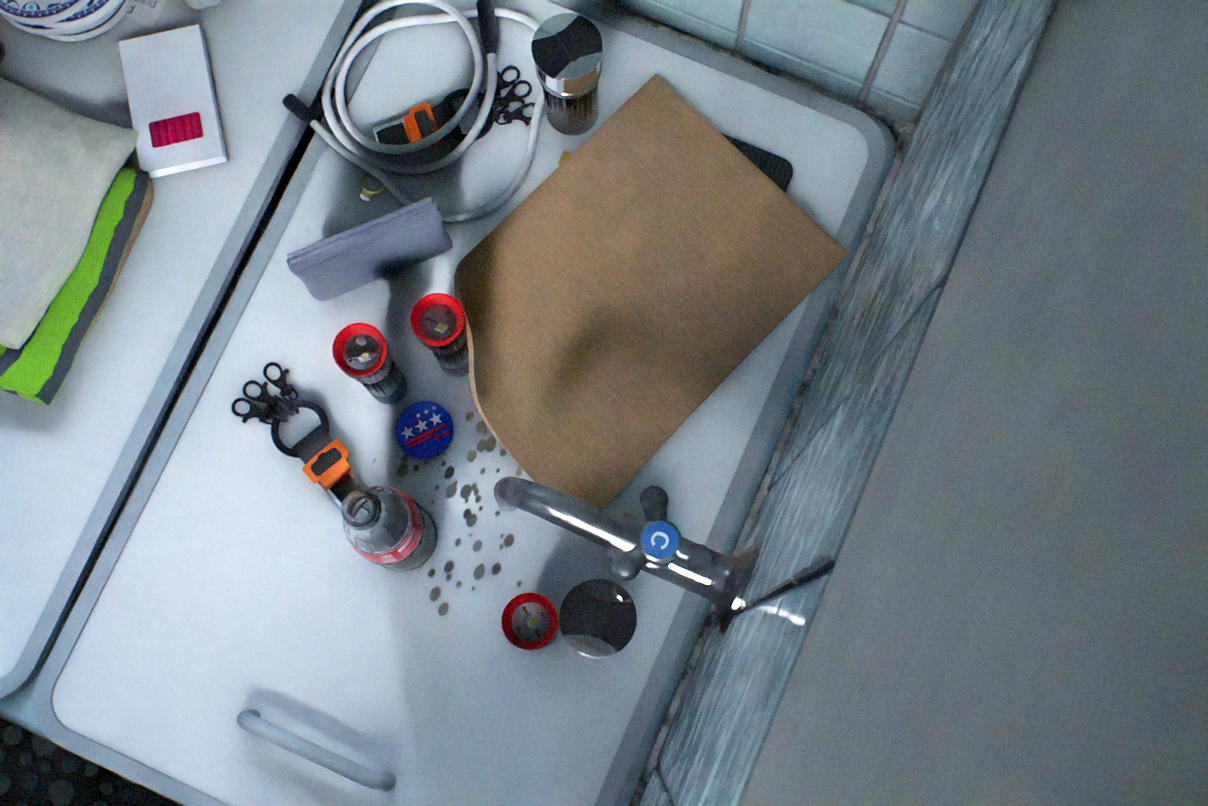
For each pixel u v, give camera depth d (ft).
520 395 3.340
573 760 3.198
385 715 3.222
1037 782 0.542
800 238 3.421
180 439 3.356
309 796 3.187
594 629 2.888
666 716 3.261
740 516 3.348
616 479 3.316
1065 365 0.791
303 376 3.385
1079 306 0.818
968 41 2.814
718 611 2.691
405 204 3.451
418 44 3.557
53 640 3.291
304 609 3.272
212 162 3.480
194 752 3.209
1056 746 0.537
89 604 3.272
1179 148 0.737
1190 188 0.682
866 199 3.457
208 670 3.246
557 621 2.865
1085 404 0.710
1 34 3.571
